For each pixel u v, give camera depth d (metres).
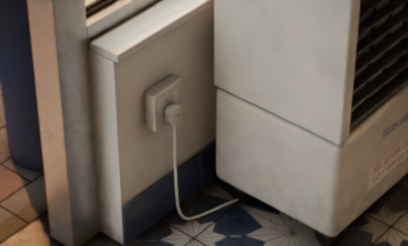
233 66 2.438
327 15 2.210
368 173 2.493
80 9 2.266
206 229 2.609
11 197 2.685
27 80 2.612
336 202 2.437
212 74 2.585
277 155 2.476
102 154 2.463
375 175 2.525
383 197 2.702
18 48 2.569
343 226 2.498
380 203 2.685
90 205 2.533
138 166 2.500
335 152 2.365
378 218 2.645
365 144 2.429
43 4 2.219
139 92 2.402
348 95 2.286
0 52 2.618
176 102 2.464
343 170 2.396
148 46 2.367
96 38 2.329
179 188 2.642
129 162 2.469
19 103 2.659
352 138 2.381
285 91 2.374
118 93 2.349
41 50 2.290
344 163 2.386
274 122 2.436
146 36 2.336
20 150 2.742
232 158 2.573
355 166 2.432
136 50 2.321
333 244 2.576
